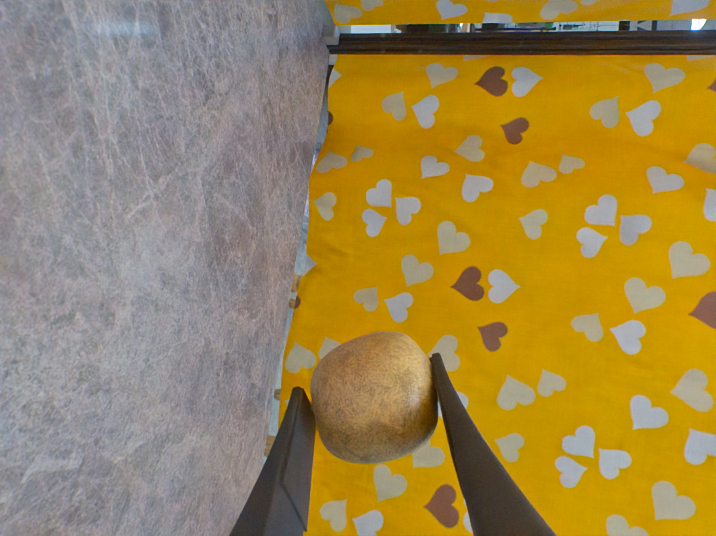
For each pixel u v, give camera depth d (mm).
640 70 602
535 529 112
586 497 555
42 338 279
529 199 594
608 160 597
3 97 242
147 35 334
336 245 665
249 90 476
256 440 585
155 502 402
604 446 551
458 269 626
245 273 510
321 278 665
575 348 570
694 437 528
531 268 604
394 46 641
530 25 2113
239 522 139
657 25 6871
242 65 458
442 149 651
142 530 390
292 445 165
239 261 495
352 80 682
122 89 317
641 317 566
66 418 303
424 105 664
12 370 264
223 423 500
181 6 365
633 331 561
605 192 577
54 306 285
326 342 632
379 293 639
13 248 256
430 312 616
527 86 627
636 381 548
